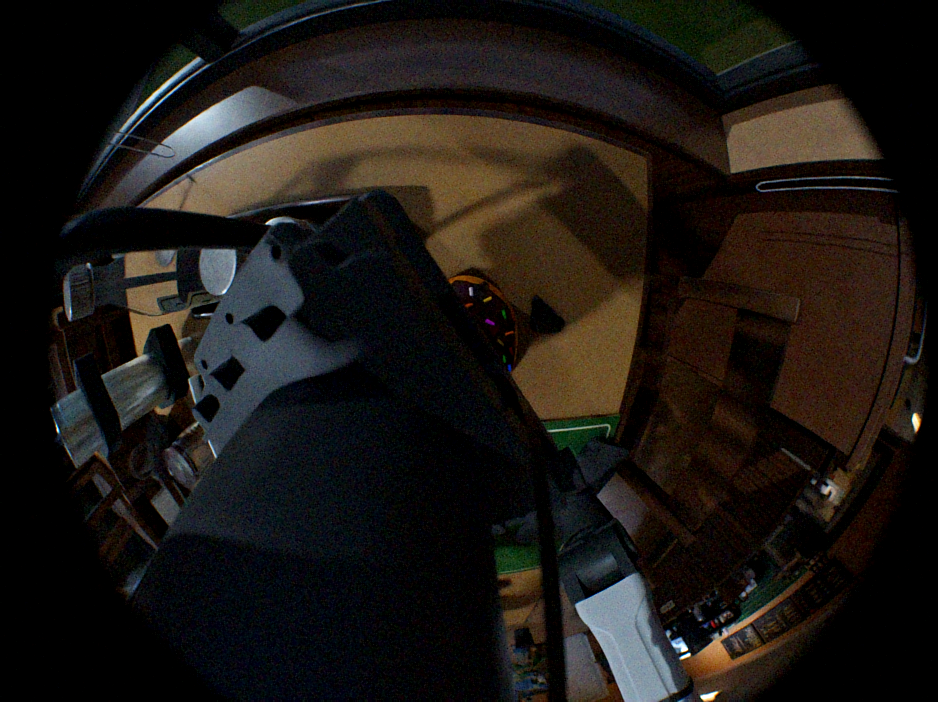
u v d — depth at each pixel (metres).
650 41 0.169
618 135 0.356
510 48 0.220
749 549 0.929
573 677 2.603
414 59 0.212
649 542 1.961
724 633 1.361
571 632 3.522
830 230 0.155
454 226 0.189
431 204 0.180
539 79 0.247
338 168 0.157
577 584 0.160
